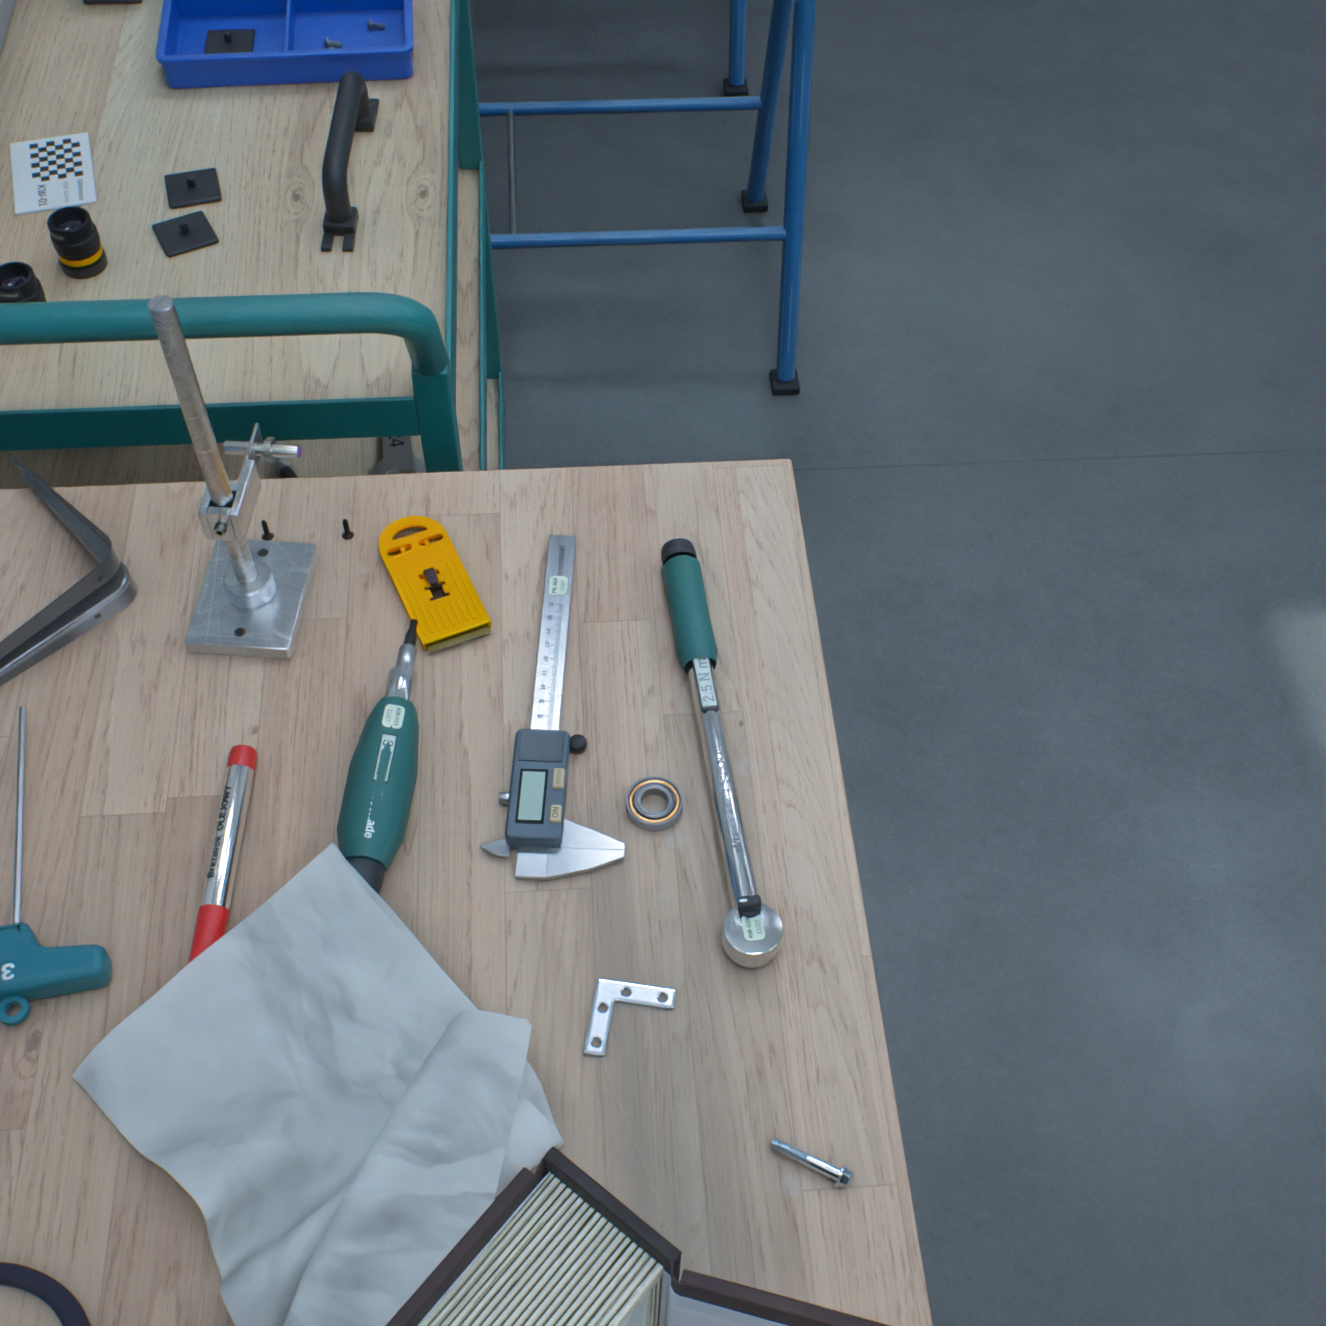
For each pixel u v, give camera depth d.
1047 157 2.628
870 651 2.008
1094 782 1.899
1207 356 2.350
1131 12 2.893
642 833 0.837
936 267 2.455
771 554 0.954
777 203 2.539
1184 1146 1.637
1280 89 2.760
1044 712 1.959
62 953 0.766
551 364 2.306
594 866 0.818
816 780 0.859
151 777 0.850
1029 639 2.026
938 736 1.933
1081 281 2.444
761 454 2.208
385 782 0.813
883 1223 0.719
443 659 0.901
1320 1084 1.680
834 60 2.780
